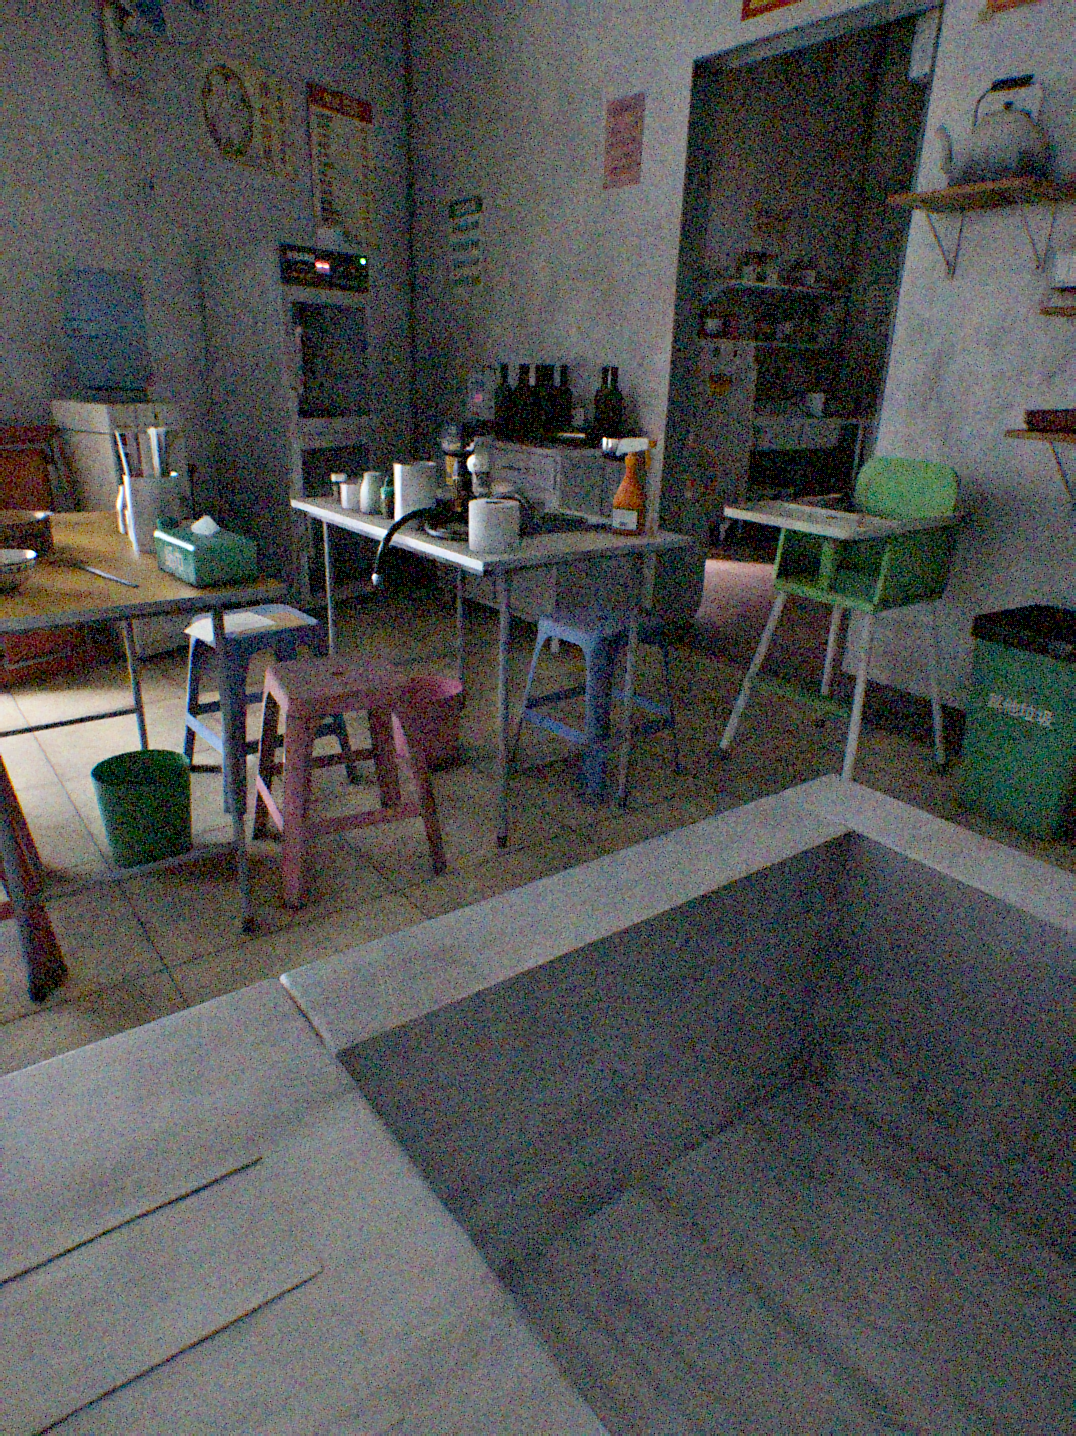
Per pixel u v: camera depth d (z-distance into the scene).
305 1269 0.325
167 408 3.340
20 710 2.979
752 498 6.147
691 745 2.857
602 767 2.440
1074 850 2.289
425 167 4.521
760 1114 0.695
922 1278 0.580
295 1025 0.445
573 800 2.475
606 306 3.692
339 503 2.559
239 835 1.792
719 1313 0.554
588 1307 0.552
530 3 3.706
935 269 2.600
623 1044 0.568
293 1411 0.282
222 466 3.961
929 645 2.565
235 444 3.880
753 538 6.360
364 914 1.942
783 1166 0.653
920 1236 0.606
